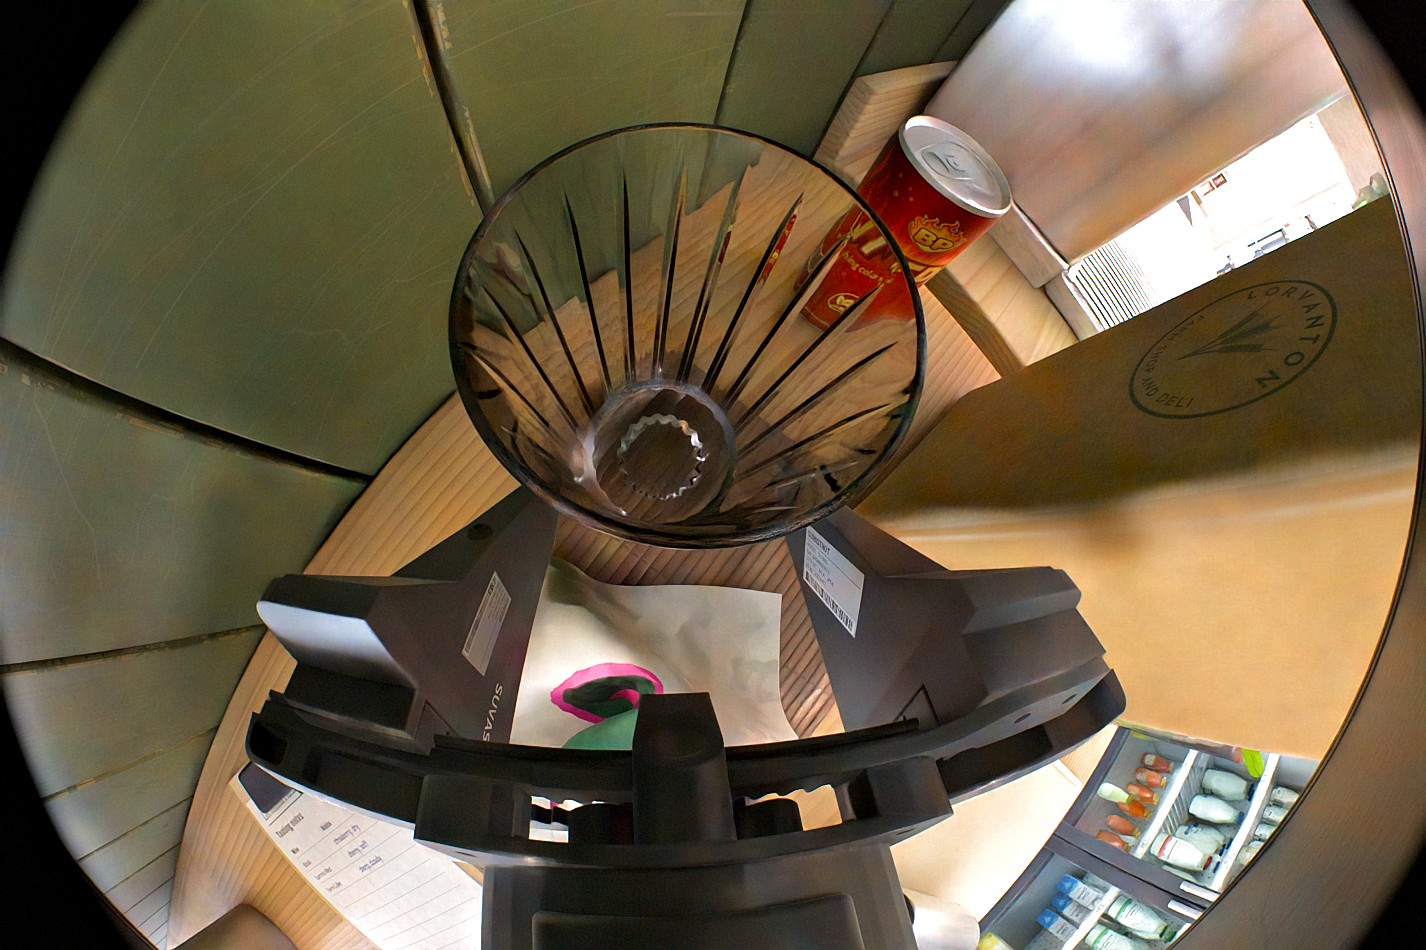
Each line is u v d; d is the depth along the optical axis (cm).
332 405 11.6
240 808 9.6
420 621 5.3
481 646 7.2
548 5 6.1
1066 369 15.3
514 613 8.8
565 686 13.0
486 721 7.2
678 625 18.7
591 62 9.1
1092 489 8.3
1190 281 45.9
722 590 19.6
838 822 19.9
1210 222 256.0
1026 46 14.5
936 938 13.6
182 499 6.0
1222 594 5.4
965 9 16.5
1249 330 5.9
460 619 6.5
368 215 7.7
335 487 14.6
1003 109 19.5
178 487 5.7
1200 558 5.6
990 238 28.9
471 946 12.7
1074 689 5.1
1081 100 14.9
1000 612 5.6
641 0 7.7
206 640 9.0
